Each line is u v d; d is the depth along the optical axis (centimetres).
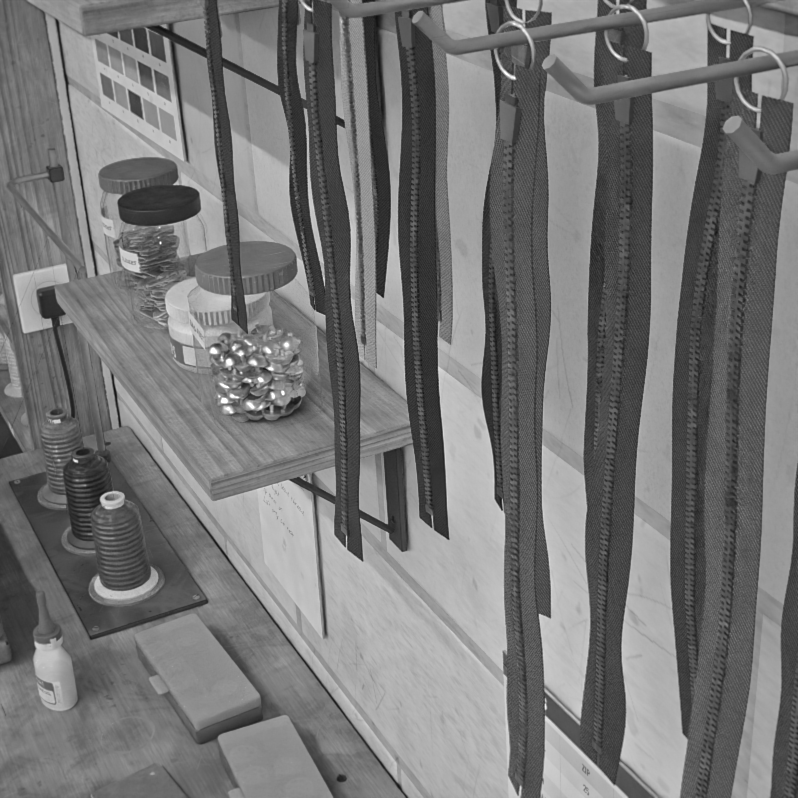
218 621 151.3
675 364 57.8
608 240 52.5
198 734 132.7
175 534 167.8
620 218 51.4
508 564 56.4
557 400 83.4
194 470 97.0
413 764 123.3
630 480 55.0
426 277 66.3
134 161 123.9
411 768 124.1
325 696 138.9
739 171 43.2
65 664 137.1
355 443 68.0
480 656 104.0
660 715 81.7
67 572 160.5
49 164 180.8
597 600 59.8
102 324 118.9
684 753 80.3
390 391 104.4
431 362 68.2
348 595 127.9
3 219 180.9
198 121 133.2
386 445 99.5
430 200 64.1
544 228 58.2
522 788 61.7
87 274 189.0
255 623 150.6
